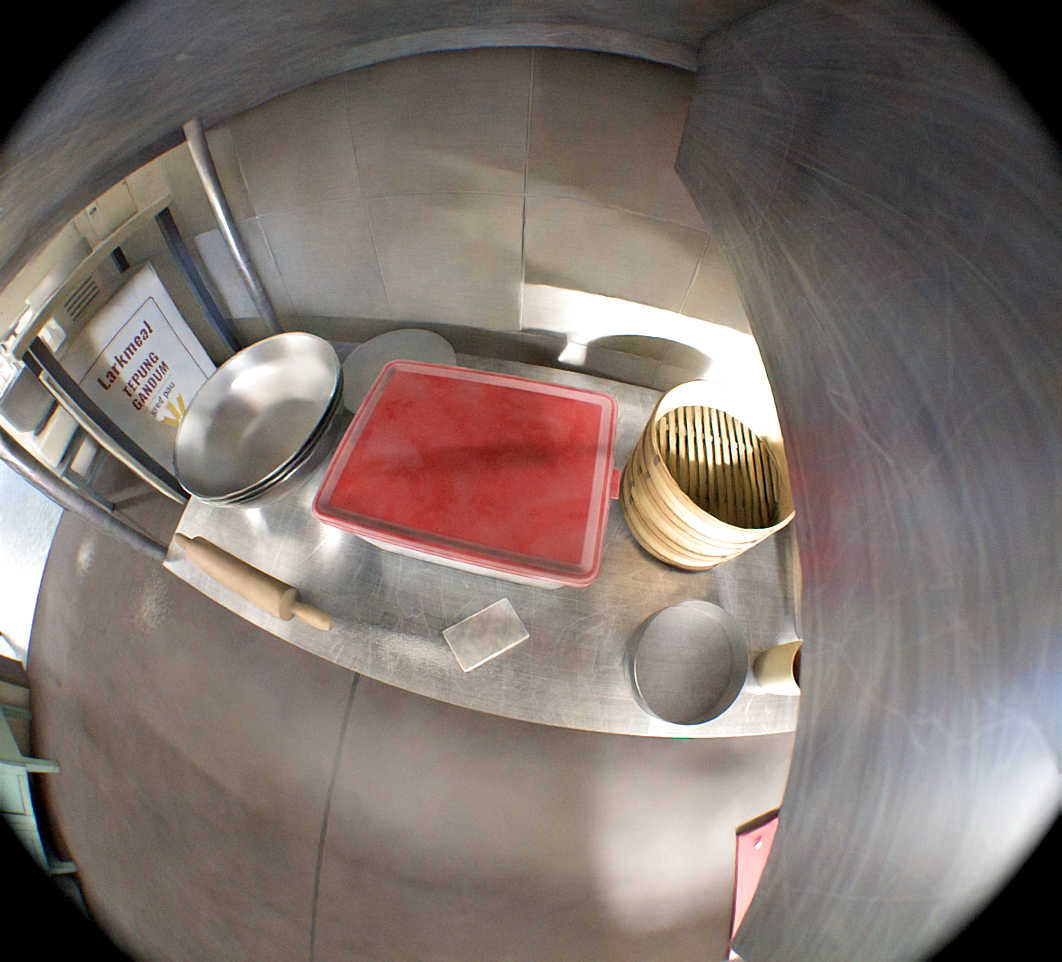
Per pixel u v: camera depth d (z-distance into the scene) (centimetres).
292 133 34.6
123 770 31.1
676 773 53.7
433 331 76.0
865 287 6.0
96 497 62.6
